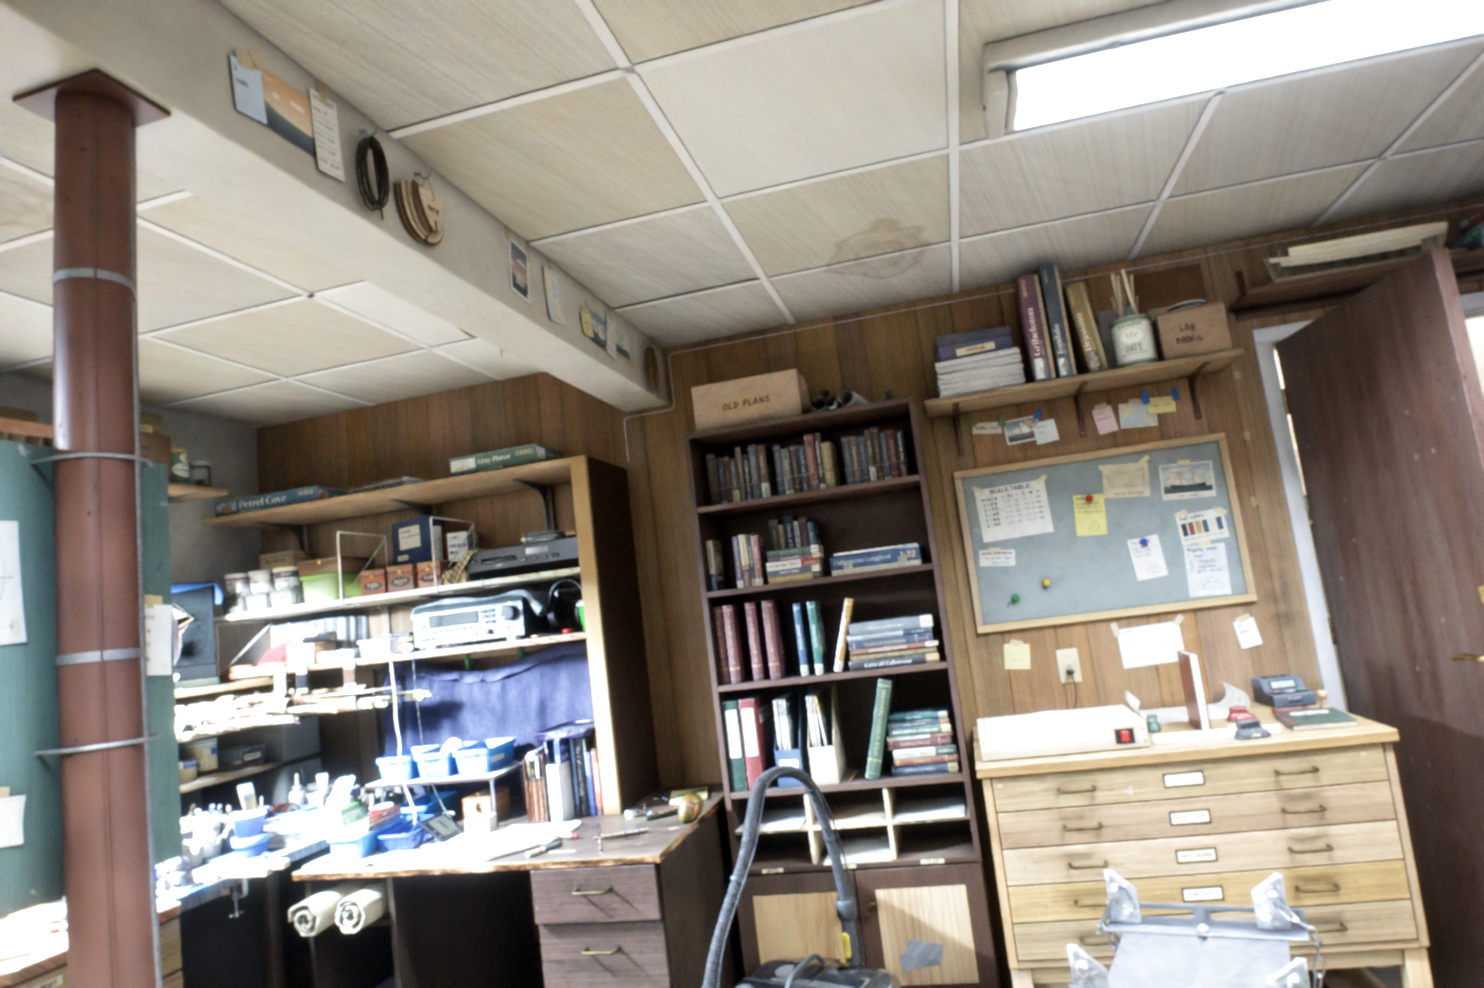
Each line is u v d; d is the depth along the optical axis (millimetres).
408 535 3467
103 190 1161
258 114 1401
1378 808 2146
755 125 1924
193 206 1951
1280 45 1664
